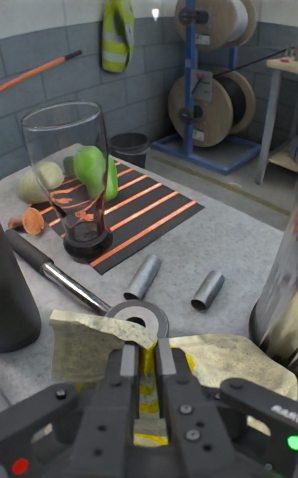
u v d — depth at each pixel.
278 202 1.912
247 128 2.575
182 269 0.348
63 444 0.086
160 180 0.496
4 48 1.298
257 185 2.072
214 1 1.543
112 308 0.277
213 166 2.199
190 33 1.659
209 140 2.239
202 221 0.411
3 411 0.076
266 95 2.252
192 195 0.459
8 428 0.069
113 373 0.113
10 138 1.616
